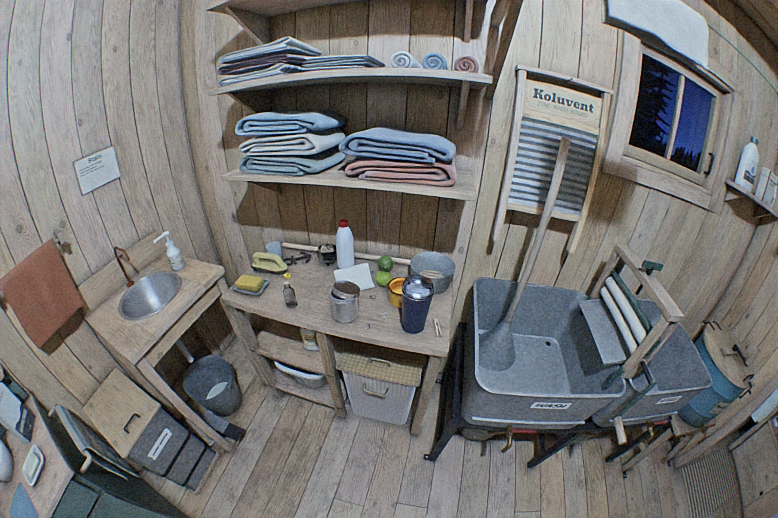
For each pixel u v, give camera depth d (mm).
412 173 706
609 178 755
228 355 1508
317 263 1104
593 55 561
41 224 400
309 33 726
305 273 1042
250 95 763
